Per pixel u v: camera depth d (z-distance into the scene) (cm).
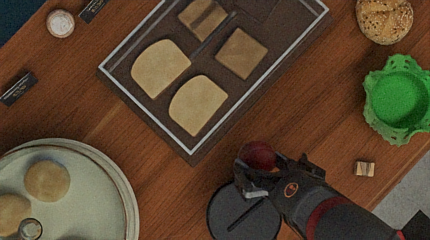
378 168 146.0
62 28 144.4
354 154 146.1
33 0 241.2
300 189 112.2
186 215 145.8
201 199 146.0
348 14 147.6
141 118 145.2
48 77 147.5
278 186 120.2
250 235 131.8
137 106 145.2
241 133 146.6
